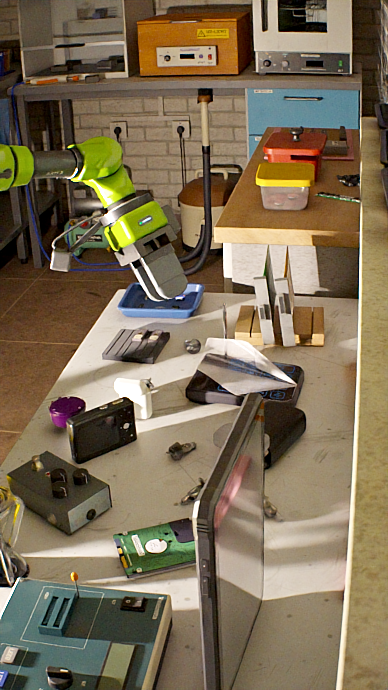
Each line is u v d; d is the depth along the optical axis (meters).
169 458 1.015
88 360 1.257
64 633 0.689
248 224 1.438
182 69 3.249
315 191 1.610
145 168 4.037
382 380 0.514
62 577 0.823
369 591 0.346
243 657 0.716
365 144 1.094
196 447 1.034
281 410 1.031
